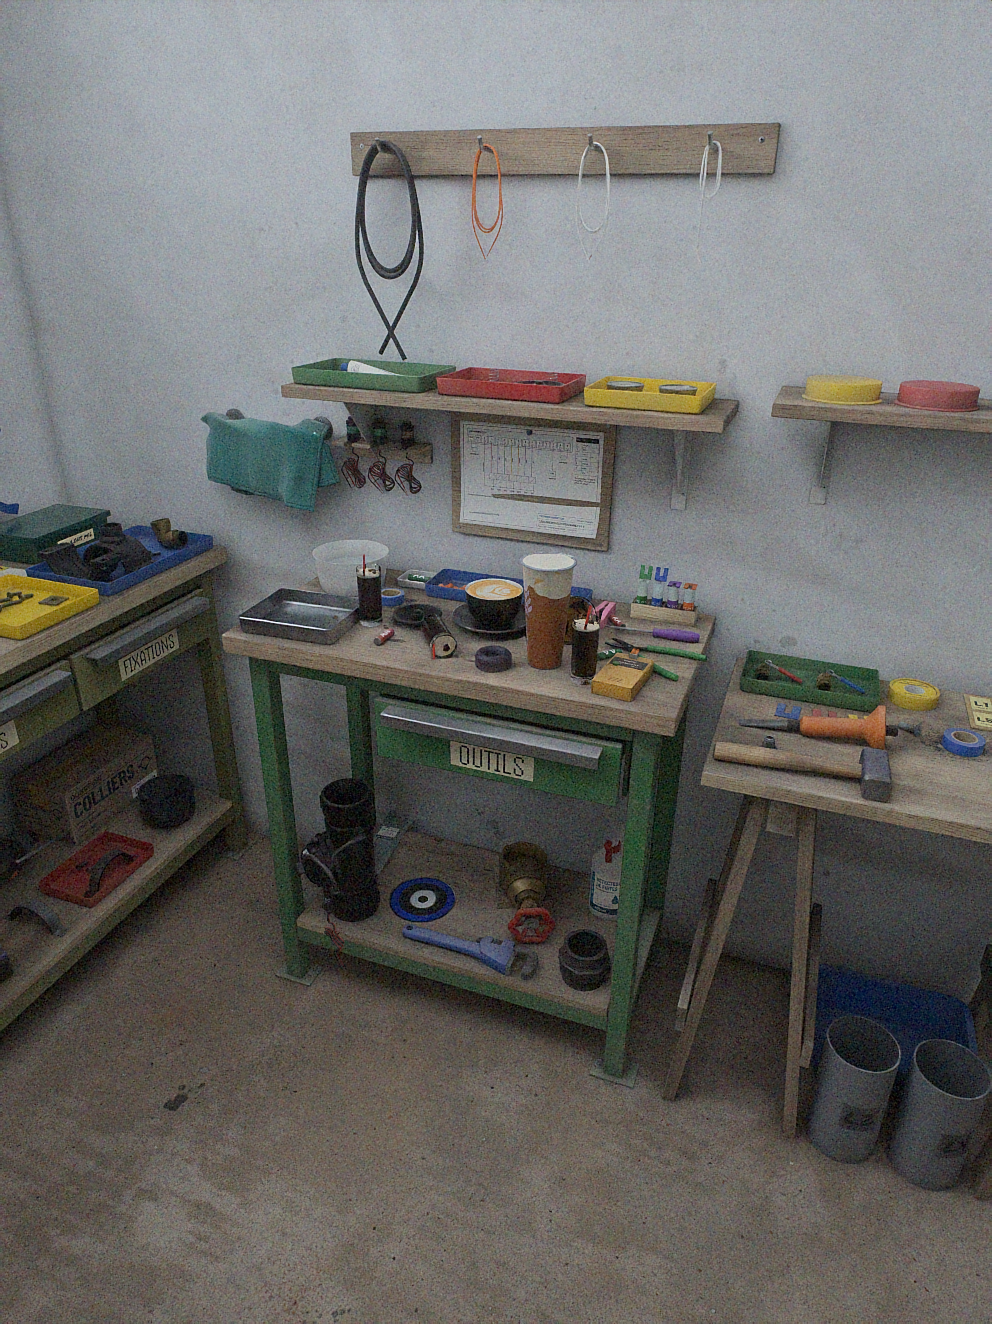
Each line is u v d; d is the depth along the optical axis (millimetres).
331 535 1997
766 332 1520
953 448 1493
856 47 1321
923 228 1383
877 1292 1423
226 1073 1775
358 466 1902
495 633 1603
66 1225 1499
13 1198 1540
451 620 1696
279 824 1815
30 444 2096
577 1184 1578
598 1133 1669
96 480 2170
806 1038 1568
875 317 1455
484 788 2141
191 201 1788
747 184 1441
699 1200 1555
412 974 2020
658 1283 1431
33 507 2133
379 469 1837
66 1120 1676
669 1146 1647
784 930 2007
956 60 1288
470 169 1560
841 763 1350
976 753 1422
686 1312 1393
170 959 2050
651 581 1777
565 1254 1469
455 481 1826
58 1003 1929
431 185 1613
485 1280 1431
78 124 1805
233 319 1863
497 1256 1465
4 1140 1637
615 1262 1459
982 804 1306
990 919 1820
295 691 2224
